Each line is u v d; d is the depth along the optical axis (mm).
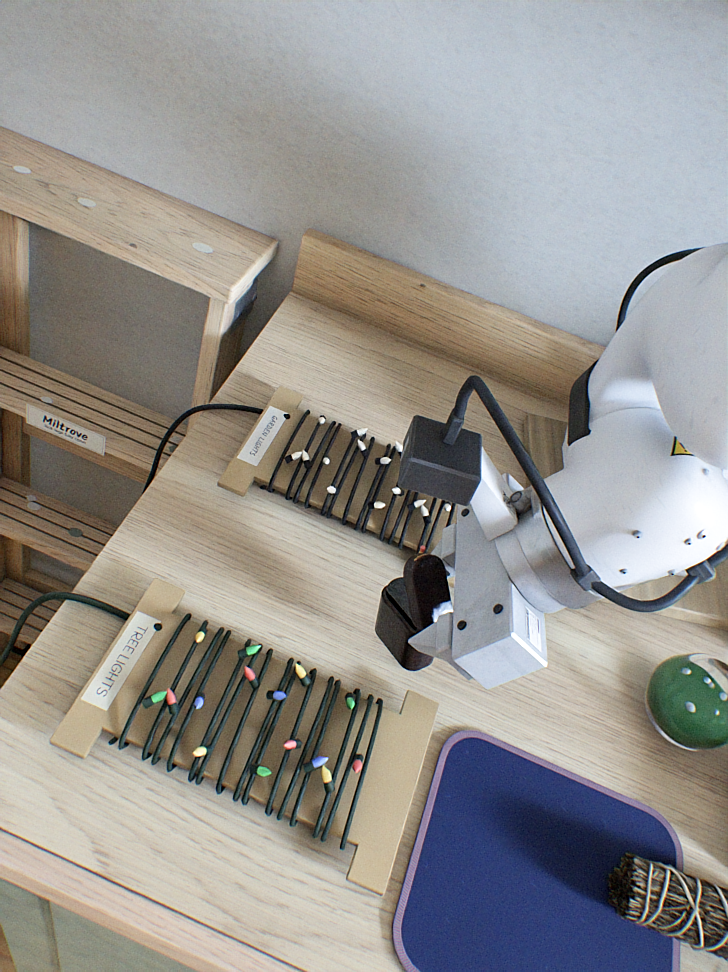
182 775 519
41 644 554
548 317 806
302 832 513
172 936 461
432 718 563
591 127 676
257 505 670
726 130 644
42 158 840
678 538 430
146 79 780
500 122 698
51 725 521
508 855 529
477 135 711
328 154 769
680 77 630
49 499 1153
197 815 506
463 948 488
